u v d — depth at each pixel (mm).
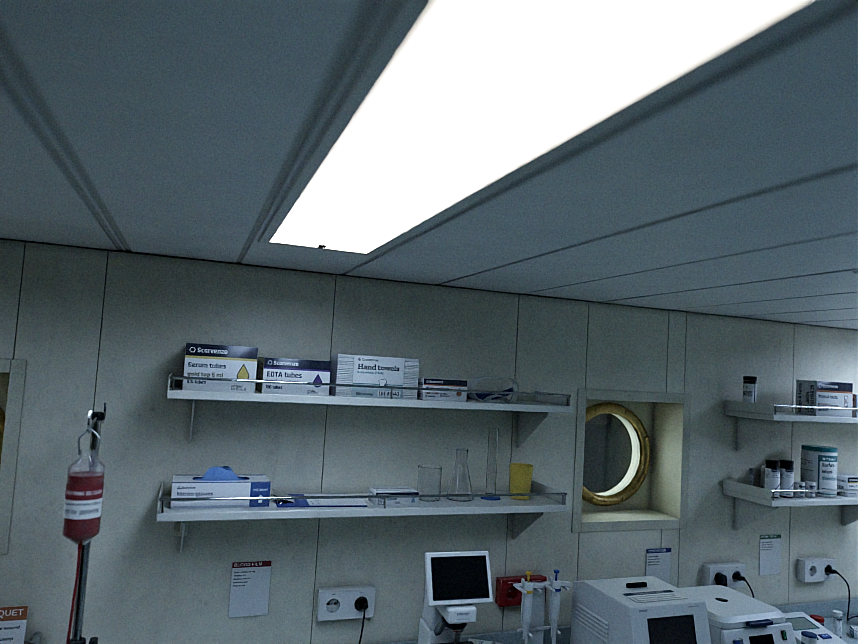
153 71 612
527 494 1878
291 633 1841
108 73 623
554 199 973
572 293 2059
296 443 1868
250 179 961
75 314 1685
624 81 567
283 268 1912
